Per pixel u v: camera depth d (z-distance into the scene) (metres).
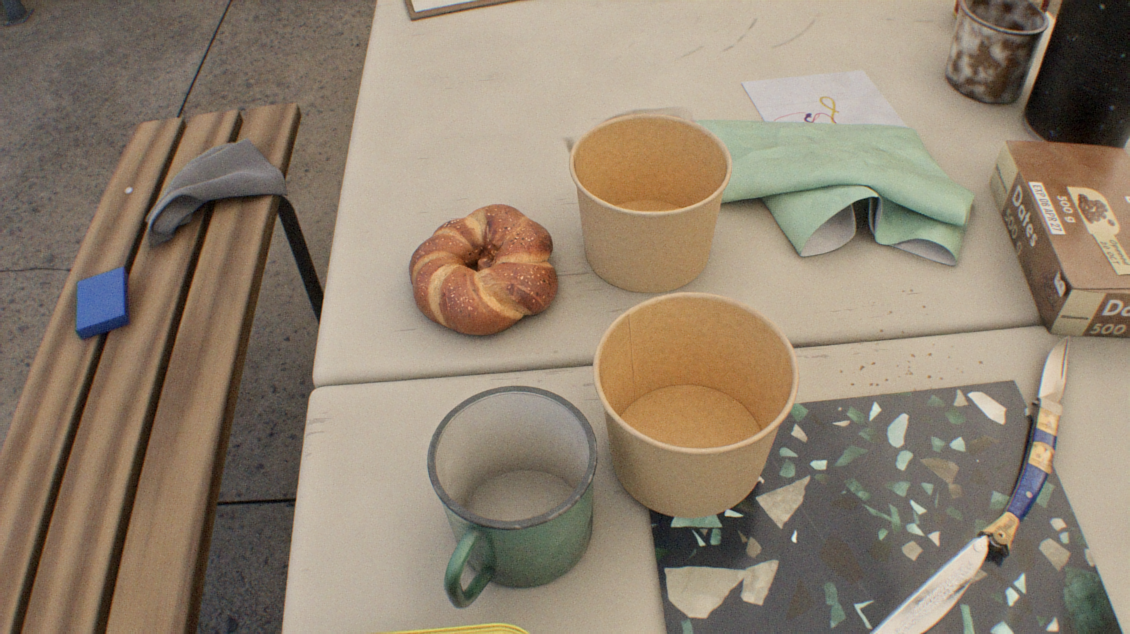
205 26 2.428
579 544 0.454
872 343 0.568
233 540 1.305
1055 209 0.581
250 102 2.125
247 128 1.272
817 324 0.580
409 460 0.522
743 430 0.513
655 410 0.527
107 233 1.128
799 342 0.576
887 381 0.546
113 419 0.914
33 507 0.838
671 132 0.613
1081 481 0.486
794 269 0.616
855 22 0.850
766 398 0.497
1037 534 0.461
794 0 0.882
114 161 1.997
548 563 0.443
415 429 0.538
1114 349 0.552
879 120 0.732
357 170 0.713
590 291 0.609
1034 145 0.631
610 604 0.456
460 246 0.608
